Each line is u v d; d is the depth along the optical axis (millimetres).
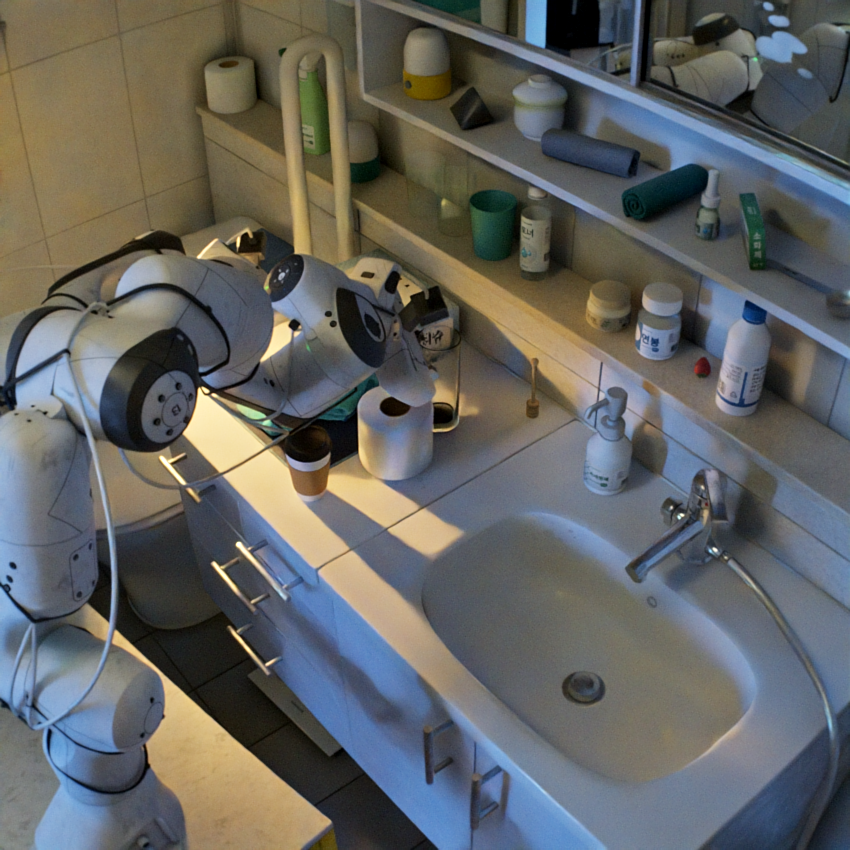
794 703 1209
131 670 987
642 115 1379
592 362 1541
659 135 1371
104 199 2188
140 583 2221
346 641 1489
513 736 1193
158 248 1473
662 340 1447
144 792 1156
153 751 1334
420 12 1412
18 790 1274
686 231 1269
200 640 2316
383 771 1640
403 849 1916
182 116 2209
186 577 2251
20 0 1811
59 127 2023
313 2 1895
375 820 1967
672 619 1384
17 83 1905
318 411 1312
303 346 1271
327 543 1435
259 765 1322
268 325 1084
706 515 1330
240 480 1533
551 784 1141
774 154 1053
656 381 1441
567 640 1471
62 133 2035
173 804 1242
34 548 907
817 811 1200
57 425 909
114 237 2256
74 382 902
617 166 1351
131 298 975
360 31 1545
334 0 1765
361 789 2023
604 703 1386
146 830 1164
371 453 1503
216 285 1013
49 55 1920
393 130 1879
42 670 979
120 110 2098
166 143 2219
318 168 1947
